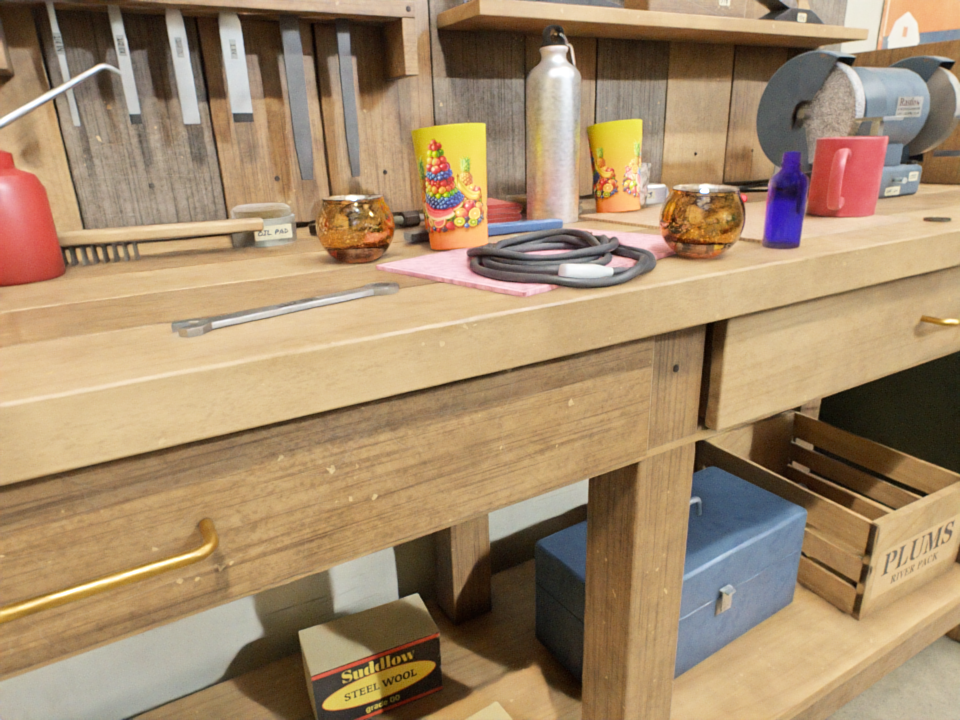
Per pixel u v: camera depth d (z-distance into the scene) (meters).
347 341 0.406
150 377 0.355
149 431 0.362
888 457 1.352
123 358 0.385
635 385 0.577
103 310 0.502
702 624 1.044
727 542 1.059
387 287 0.518
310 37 0.875
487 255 0.592
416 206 1.018
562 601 1.040
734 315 0.586
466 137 0.663
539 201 0.889
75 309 0.508
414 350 0.431
